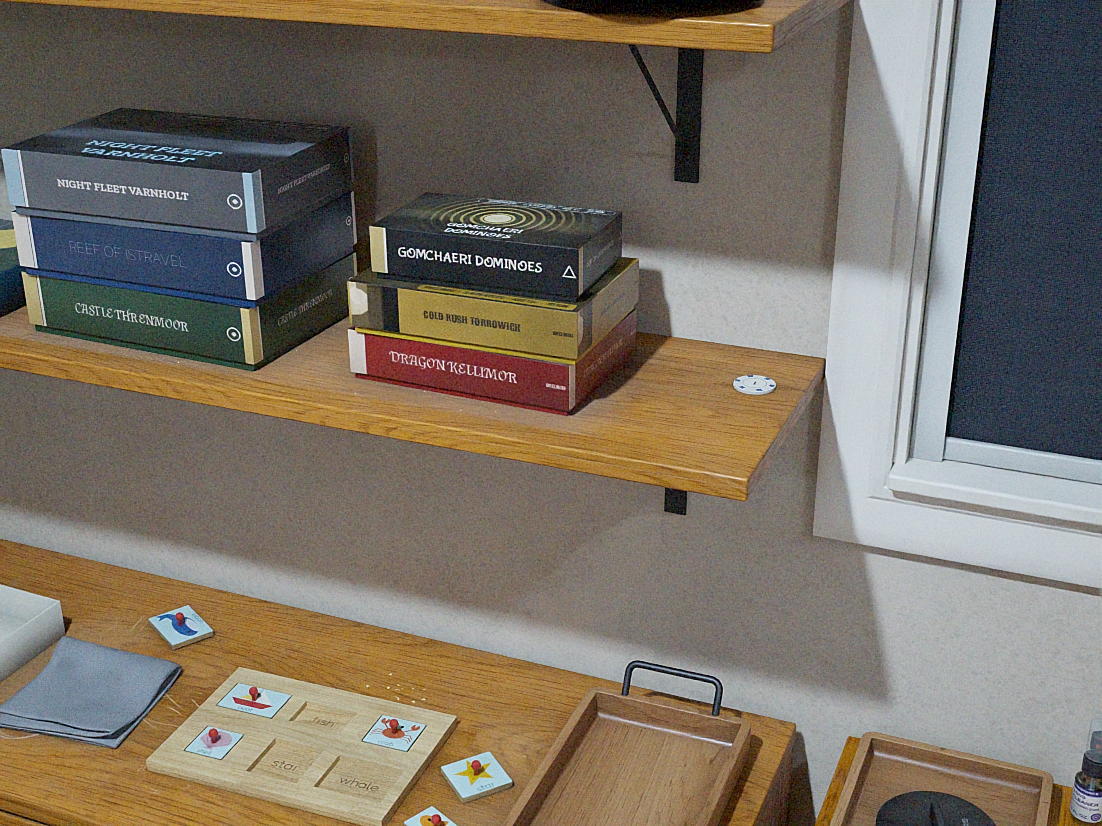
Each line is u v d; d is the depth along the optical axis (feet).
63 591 5.989
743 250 4.607
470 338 4.233
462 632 5.663
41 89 5.436
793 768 5.305
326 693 5.253
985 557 4.629
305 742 4.991
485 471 5.325
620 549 5.227
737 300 4.680
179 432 5.832
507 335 4.181
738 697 5.277
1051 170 4.246
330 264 4.822
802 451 4.798
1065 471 4.557
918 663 4.937
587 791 4.763
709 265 4.671
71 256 4.635
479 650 5.579
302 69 4.972
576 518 5.249
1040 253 4.350
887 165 4.291
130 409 5.887
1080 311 4.370
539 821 4.629
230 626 5.741
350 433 5.499
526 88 4.680
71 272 4.661
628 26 3.496
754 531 4.985
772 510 4.927
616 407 4.277
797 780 5.318
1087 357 4.415
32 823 4.822
